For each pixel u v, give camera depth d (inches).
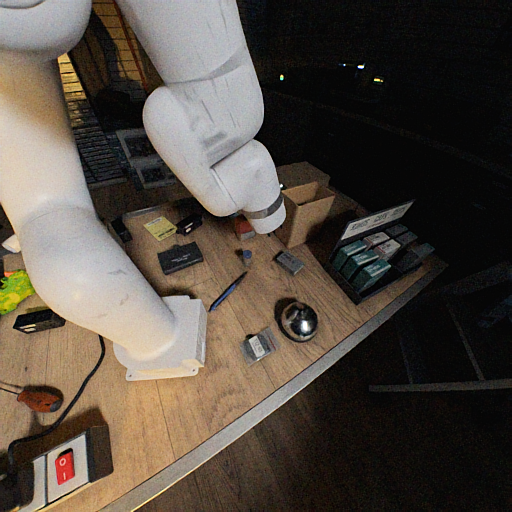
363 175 85.22
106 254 6.50
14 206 6.76
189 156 6.93
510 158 37.42
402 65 60.35
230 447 32.52
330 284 18.59
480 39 43.26
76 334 14.29
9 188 6.47
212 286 17.82
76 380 12.30
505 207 39.44
